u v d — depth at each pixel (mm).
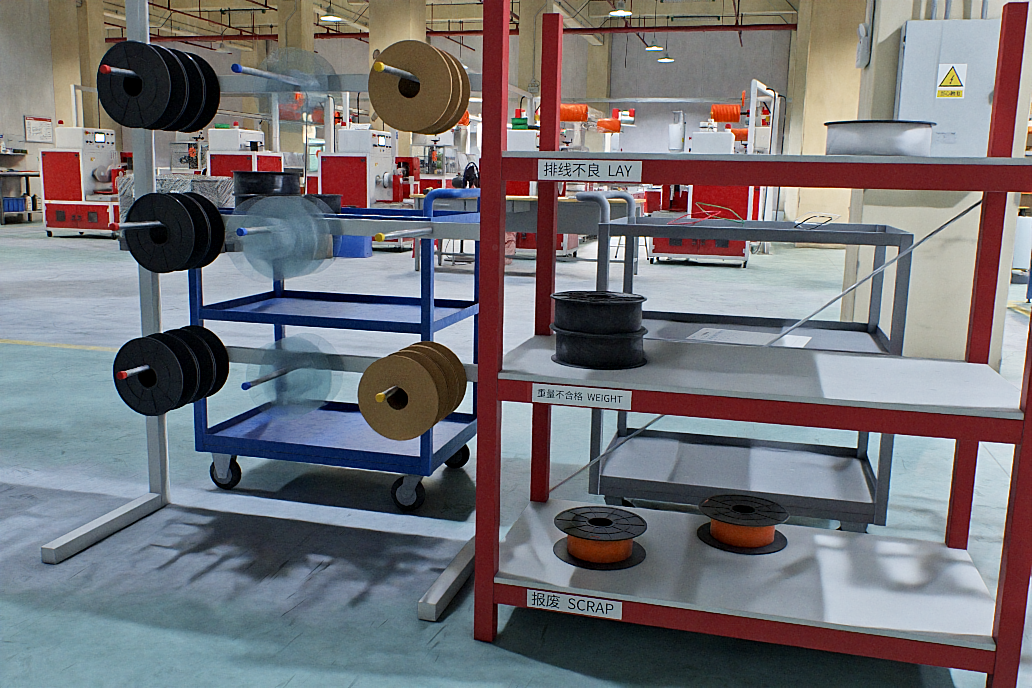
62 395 3854
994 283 1950
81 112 17407
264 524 2489
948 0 4370
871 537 2115
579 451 3219
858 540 2095
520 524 2148
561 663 1807
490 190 1728
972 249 4584
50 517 2505
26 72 16063
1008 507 1611
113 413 3587
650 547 2030
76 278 7966
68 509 2567
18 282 7603
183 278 8138
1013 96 1884
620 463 2591
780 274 9655
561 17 2113
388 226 2289
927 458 3225
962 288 4625
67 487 2744
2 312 6017
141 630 1901
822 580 1879
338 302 3012
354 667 1776
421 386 2102
